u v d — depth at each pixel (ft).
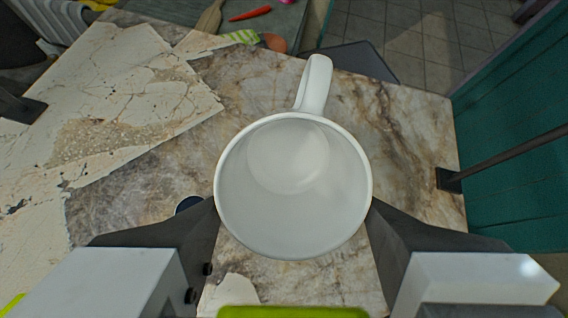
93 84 1.859
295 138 0.648
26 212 1.412
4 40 3.544
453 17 8.386
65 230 1.397
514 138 3.279
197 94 1.945
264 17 3.231
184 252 0.286
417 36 7.618
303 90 0.574
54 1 2.804
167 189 1.578
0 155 1.535
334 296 1.427
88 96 1.807
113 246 0.281
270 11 3.304
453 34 7.927
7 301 1.224
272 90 2.066
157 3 3.077
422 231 0.300
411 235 0.290
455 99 4.765
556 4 3.292
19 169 1.513
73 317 0.201
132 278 0.233
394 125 2.070
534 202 2.755
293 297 1.397
